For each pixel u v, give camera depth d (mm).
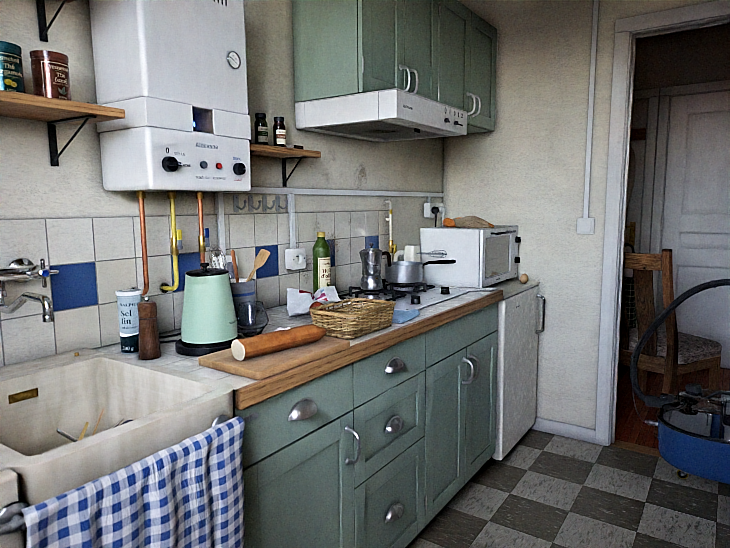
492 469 2602
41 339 1372
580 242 2821
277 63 2010
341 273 2412
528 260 2983
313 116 2056
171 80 1386
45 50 1214
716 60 3976
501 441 2566
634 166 4227
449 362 2061
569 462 2669
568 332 2906
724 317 4121
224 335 1431
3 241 1287
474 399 2317
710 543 2042
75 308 1438
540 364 3010
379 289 2165
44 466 811
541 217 2919
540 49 2830
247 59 1887
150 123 1344
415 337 1820
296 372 1289
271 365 1249
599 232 2765
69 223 1410
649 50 4201
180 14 1396
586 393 2889
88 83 1437
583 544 2033
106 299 1506
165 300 1664
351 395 1524
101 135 1448
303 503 1388
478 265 2545
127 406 1322
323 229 2285
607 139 2698
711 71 3999
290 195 2087
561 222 2864
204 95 1473
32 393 1238
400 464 1789
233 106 1559
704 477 2377
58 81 1234
